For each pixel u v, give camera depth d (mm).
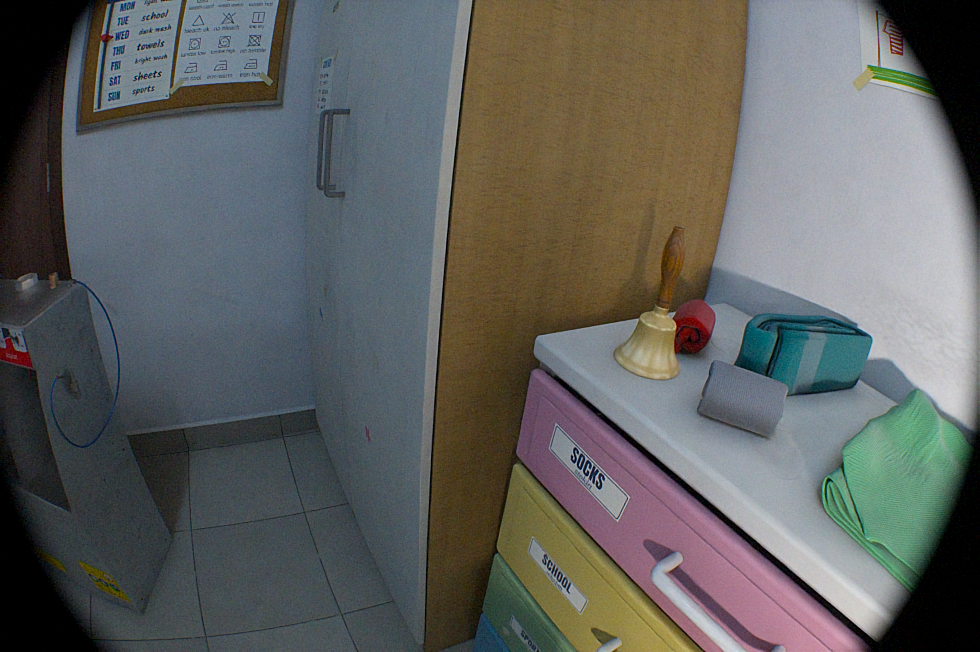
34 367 523
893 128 413
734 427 401
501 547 671
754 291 717
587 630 485
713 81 595
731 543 311
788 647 237
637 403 431
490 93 443
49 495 598
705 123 622
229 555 1060
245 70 1049
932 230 390
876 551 223
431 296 515
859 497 269
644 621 398
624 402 433
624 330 589
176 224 1139
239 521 1188
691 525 349
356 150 734
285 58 1091
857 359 466
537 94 469
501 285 555
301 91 1176
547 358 531
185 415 1378
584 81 490
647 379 476
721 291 782
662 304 476
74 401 656
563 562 522
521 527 605
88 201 935
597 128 528
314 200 1142
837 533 258
